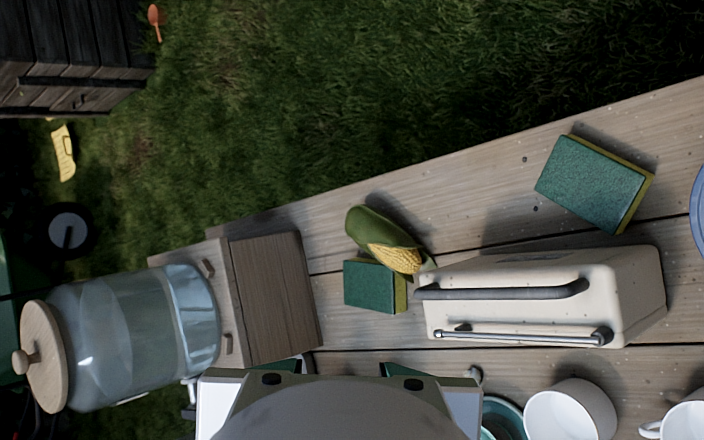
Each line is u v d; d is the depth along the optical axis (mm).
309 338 1001
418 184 837
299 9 2091
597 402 656
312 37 2090
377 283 869
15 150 4313
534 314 588
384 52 1869
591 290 545
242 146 2454
